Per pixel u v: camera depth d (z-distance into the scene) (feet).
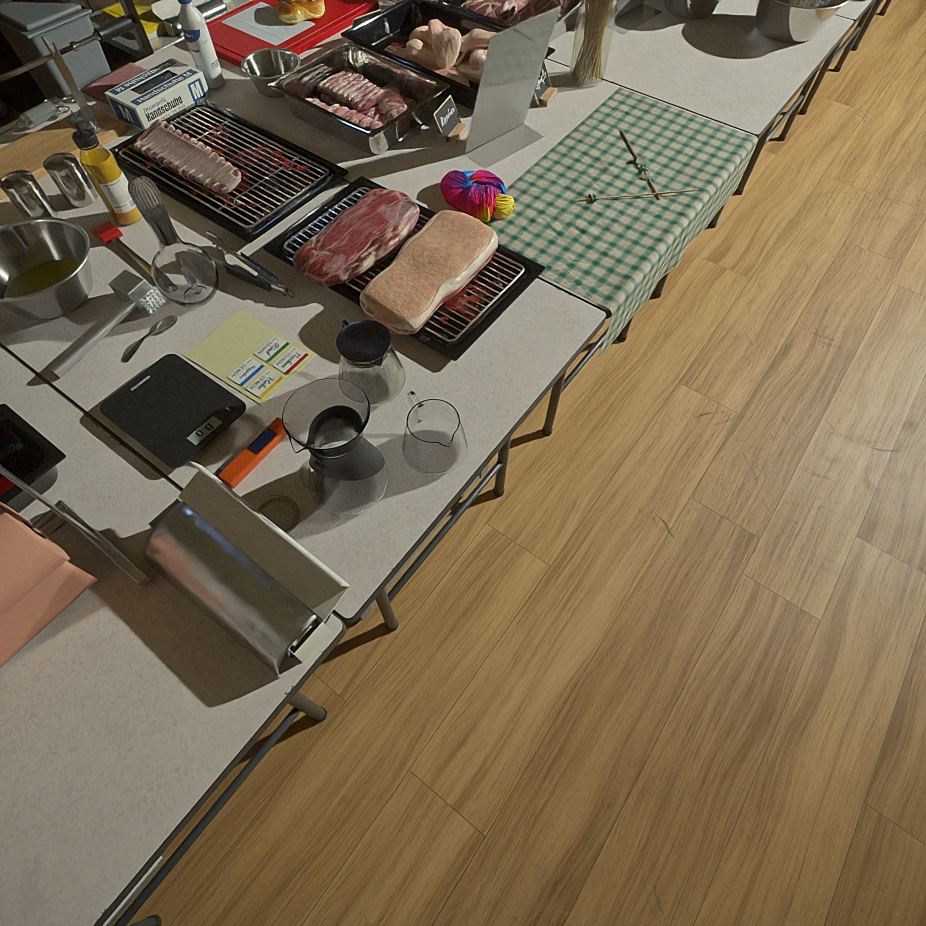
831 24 6.101
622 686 5.018
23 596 2.573
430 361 3.723
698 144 4.976
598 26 5.077
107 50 10.024
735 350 6.991
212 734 2.604
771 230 8.128
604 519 5.828
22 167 4.605
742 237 8.047
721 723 4.877
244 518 2.903
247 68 5.226
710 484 6.046
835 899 4.283
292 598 2.738
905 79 10.218
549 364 3.720
